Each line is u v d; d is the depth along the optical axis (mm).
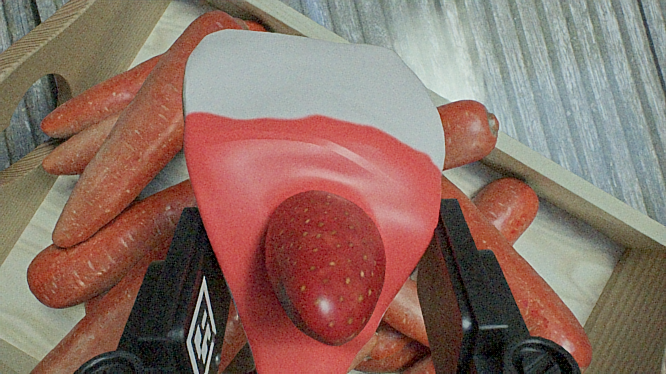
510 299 102
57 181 358
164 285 96
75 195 268
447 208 114
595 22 390
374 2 386
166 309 91
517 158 320
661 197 382
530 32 388
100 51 321
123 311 270
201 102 117
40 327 350
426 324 123
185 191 297
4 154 368
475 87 384
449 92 383
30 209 347
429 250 116
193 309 96
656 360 284
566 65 387
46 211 356
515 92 384
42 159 330
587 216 349
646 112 387
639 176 383
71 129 312
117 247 286
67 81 306
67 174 303
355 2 385
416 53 384
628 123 386
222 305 122
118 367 87
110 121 297
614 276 361
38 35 270
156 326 88
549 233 367
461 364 94
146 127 263
